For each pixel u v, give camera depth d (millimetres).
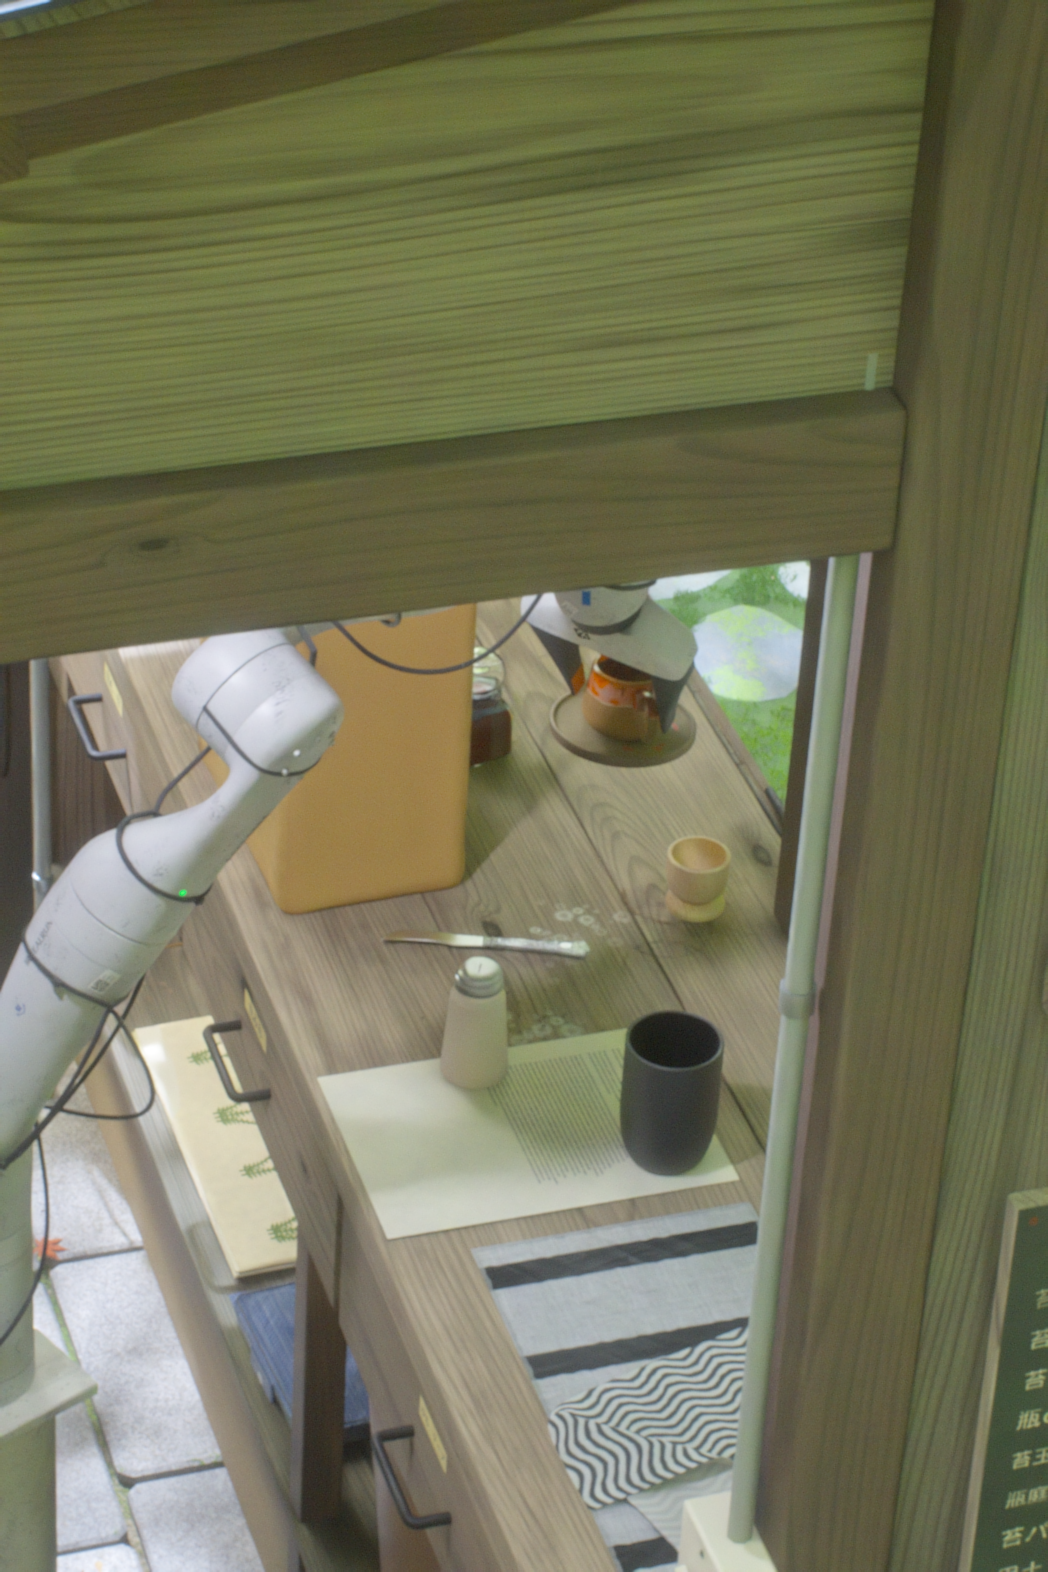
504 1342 3368
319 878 3794
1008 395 2096
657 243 2021
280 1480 4069
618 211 2005
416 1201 3497
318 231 1962
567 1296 3414
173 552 2007
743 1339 3380
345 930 3796
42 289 1936
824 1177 2357
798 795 3737
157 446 1999
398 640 3682
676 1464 3241
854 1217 2376
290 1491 4045
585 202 1997
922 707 2189
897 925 2266
